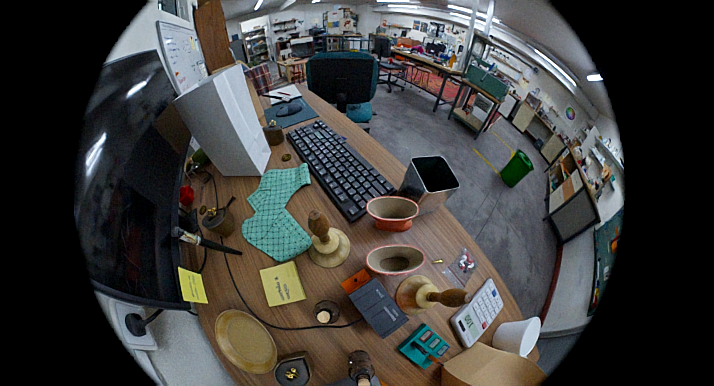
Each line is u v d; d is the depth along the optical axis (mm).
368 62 691
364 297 197
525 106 1809
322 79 790
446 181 294
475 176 1376
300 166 389
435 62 1526
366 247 301
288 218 326
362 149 452
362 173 375
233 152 312
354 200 338
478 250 284
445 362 142
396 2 2436
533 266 751
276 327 199
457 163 1466
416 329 203
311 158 400
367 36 4505
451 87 3066
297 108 555
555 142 1369
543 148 1769
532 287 628
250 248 287
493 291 209
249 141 320
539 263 744
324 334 203
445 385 91
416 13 2573
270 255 279
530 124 2139
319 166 385
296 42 3617
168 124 182
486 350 108
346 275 270
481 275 249
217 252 271
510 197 1231
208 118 221
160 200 130
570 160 773
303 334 200
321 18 3539
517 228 1018
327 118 543
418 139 1643
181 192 297
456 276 255
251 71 1818
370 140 476
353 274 271
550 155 1620
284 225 318
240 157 329
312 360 167
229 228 286
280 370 117
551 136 1455
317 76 770
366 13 3556
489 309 186
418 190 272
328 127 476
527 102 1809
